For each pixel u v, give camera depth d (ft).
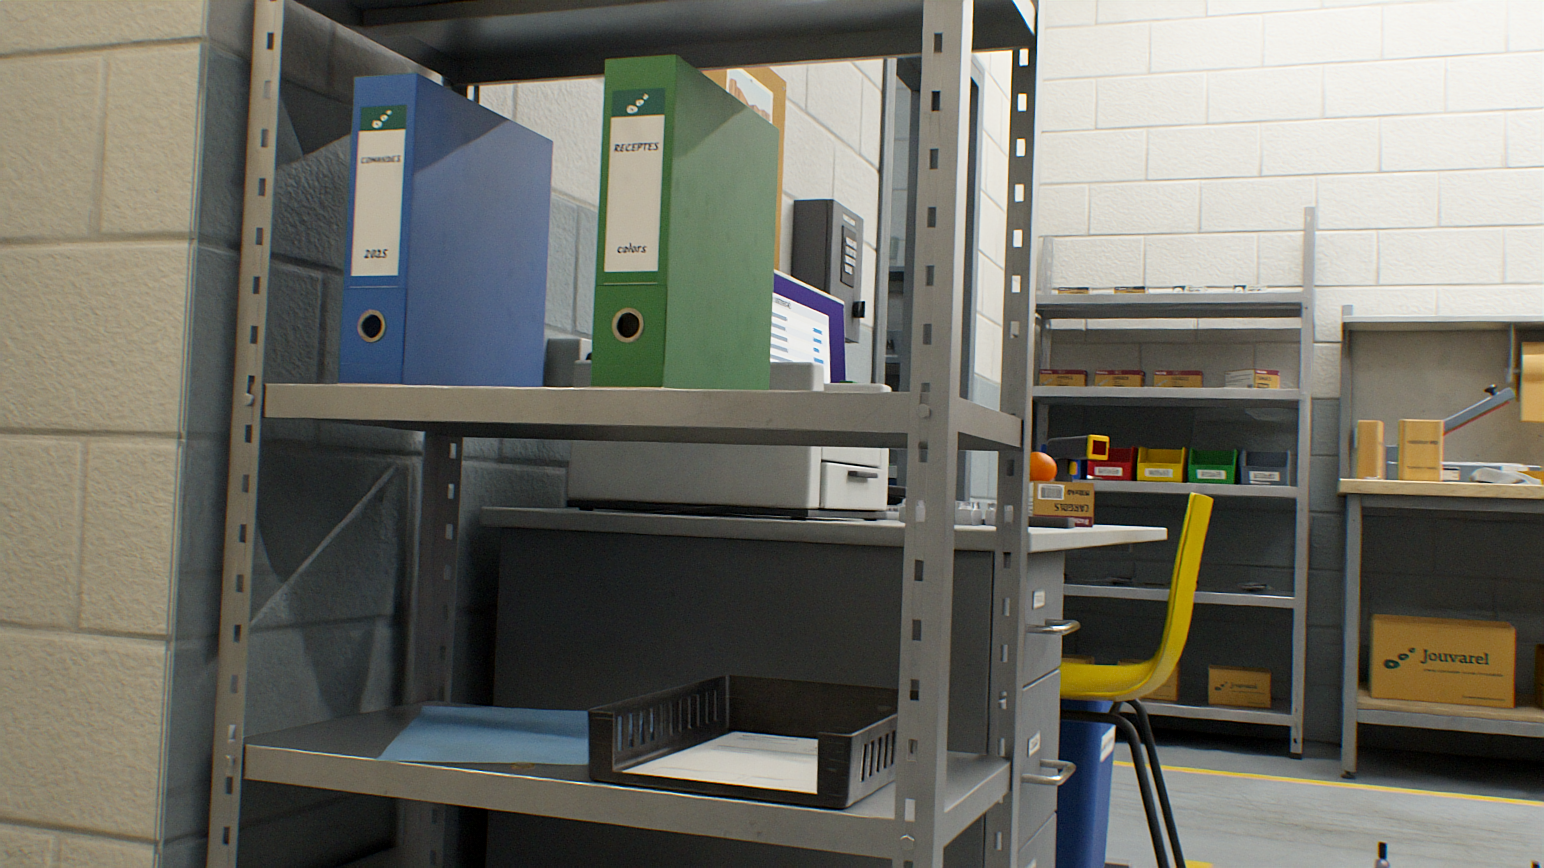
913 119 15.724
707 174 4.845
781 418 4.297
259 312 4.930
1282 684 17.246
